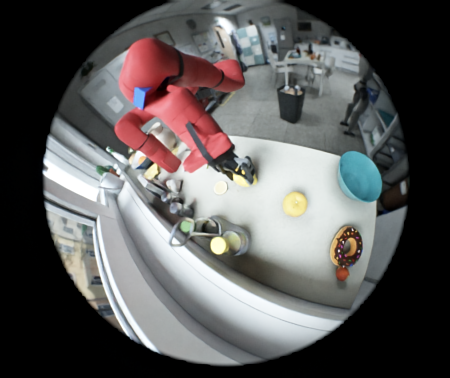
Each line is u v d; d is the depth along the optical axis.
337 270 0.149
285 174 0.330
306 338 0.053
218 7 1.099
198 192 0.418
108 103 0.816
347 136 1.073
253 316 0.109
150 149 0.387
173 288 0.170
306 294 0.162
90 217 0.195
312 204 0.262
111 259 0.133
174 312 0.122
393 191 0.420
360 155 0.198
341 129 1.152
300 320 0.079
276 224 0.278
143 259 0.227
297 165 0.327
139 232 0.274
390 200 0.450
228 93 2.709
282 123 1.589
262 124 1.724
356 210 0.196
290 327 0.078
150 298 0.115
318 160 0.305
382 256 0.270
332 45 1.401
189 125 0.156
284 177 0.327
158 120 1.522
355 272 0.128
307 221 0.249
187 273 0.180
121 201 0.401
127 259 0.168
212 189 0.402
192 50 1.754
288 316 0.091
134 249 0.238
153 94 0.139
